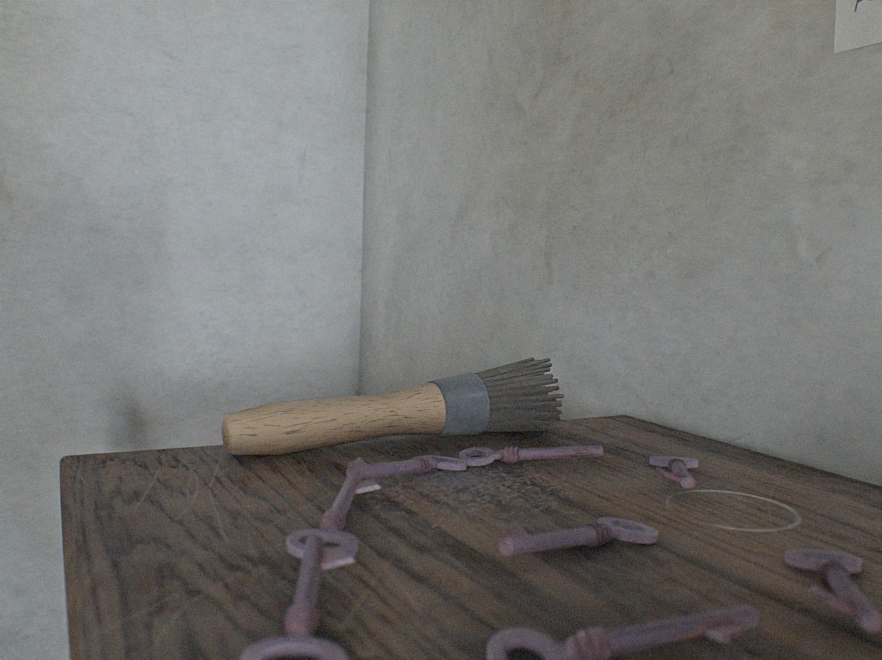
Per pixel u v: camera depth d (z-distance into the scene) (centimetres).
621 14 63.7
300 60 109.8
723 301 54.4
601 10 66.0
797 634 23.9
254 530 31.8
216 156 105.8
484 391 49.1
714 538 32.7
